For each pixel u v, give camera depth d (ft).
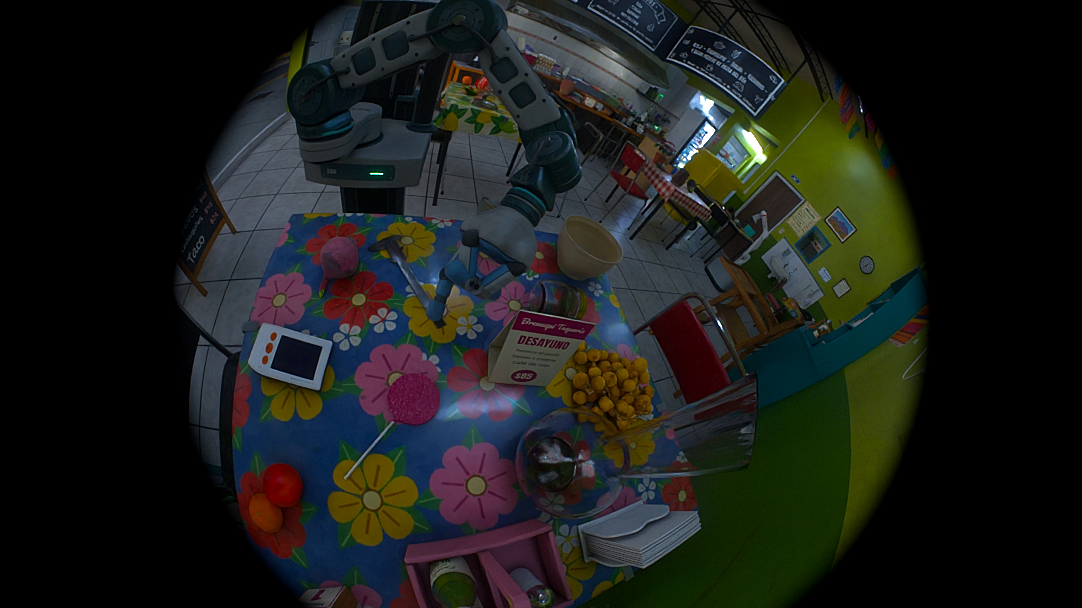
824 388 3.091
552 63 8.480
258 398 0.666
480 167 7.126
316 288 1.070
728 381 2.105
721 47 6.661
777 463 1.873
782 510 1.088
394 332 1.184
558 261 2.005
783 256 11.345
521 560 0.830
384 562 0.611
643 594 0.962
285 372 0.753
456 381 1.205
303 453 0.688
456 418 1.108
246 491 0.420
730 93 8.001
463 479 0.969
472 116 3.713
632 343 1.924
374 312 1.182
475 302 1.507
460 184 6.191
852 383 2.242
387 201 2.468
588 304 1.940
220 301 2.013
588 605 1.001
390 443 0.912
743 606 0.481
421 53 0.650
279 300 0.922
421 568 0.652
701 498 2.112
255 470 0.505
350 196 2.219
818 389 3.304
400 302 1.283
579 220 1.984
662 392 5.255
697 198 7.864
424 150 1.608
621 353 1.812
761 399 5.032
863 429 1.118
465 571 0.566
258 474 0.506
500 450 1.114
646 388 1.479
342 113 0.889
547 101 0.922
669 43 8.605
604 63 13.176
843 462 1.007
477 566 0.748
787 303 8.846
